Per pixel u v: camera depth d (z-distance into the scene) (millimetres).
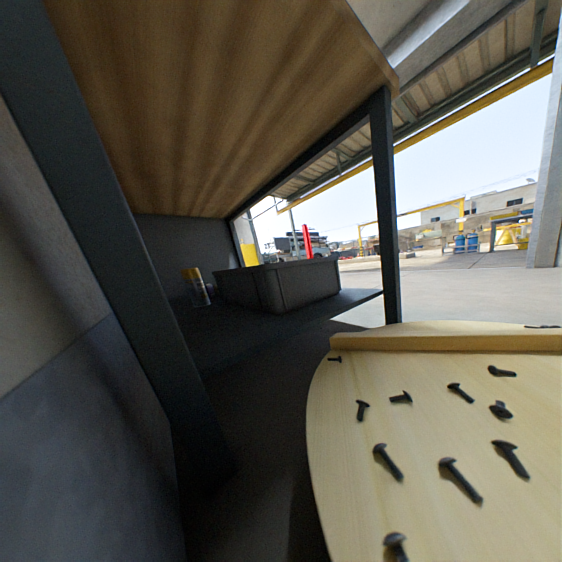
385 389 202
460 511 104
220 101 388
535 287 828
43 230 164
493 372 201
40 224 164
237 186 794
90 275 241
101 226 136
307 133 520
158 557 123
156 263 1025
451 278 1283
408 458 133
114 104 366
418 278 1453
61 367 109
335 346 302
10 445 65
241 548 165
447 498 110
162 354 166
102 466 107
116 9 240
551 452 126
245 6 253
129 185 675
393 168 456
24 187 164
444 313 658
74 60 288
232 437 276
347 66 350
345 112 461
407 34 1207
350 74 366
